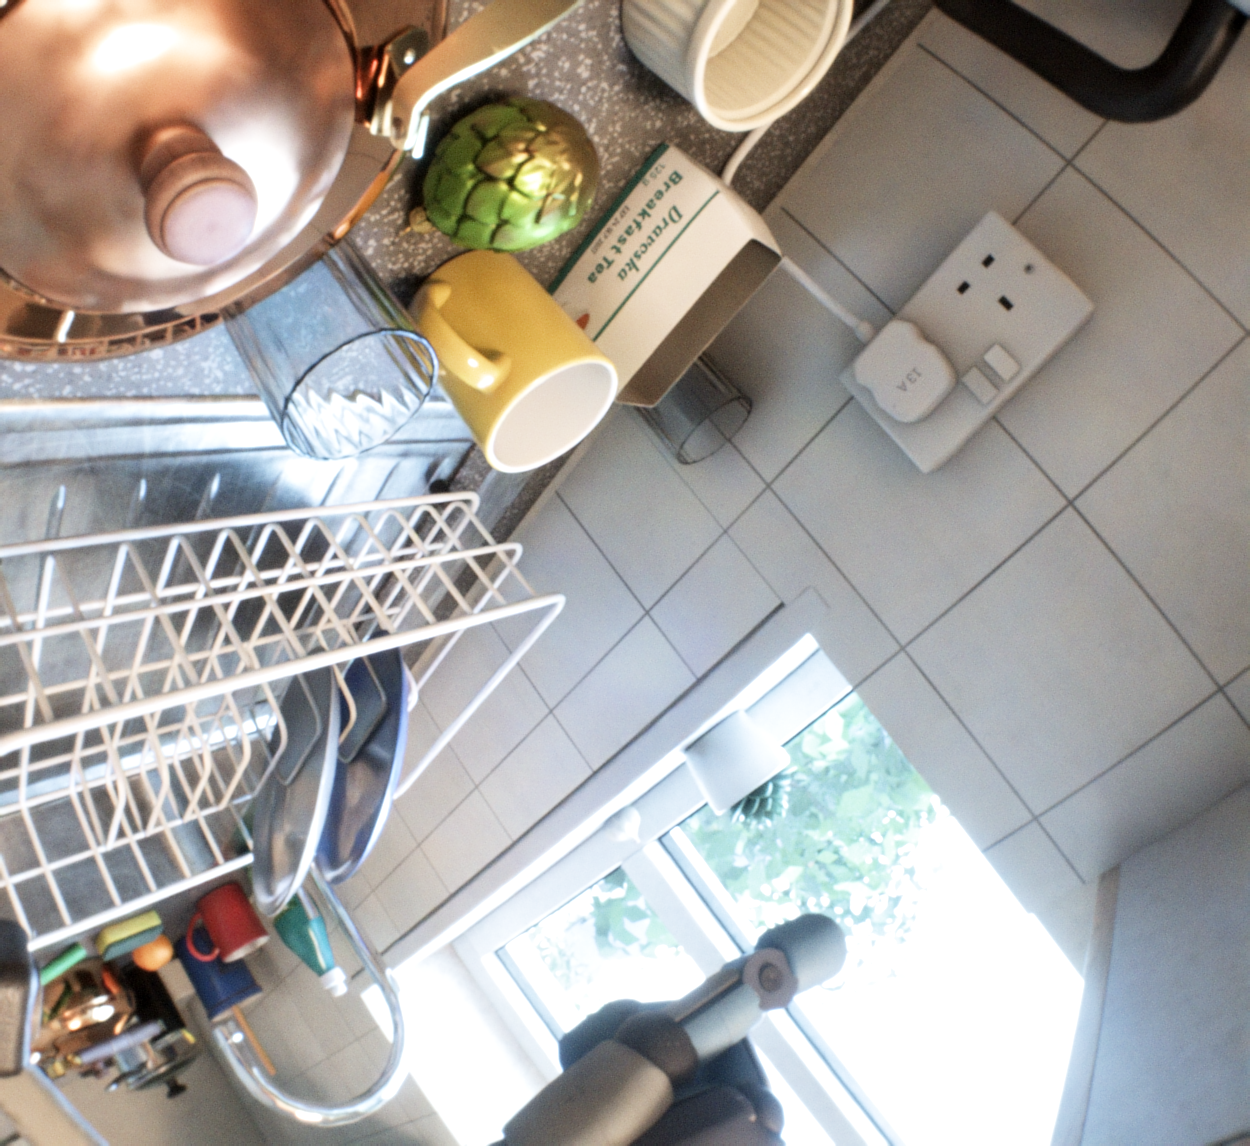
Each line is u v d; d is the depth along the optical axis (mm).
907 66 466
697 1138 126
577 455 667
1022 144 435
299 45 140
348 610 644
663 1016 149
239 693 632
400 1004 794
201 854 932
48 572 343
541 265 445
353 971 1032
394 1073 735
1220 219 375
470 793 812
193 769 899
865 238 505
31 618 361
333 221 214
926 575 515
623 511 651
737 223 401
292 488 469
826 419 541
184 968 1118
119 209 137
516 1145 123
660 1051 141
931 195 474
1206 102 365
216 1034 659
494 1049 1092
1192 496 409
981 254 433
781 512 571
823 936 166
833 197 513
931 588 514
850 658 554
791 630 577
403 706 525
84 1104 1275
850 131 497
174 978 1152
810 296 534
